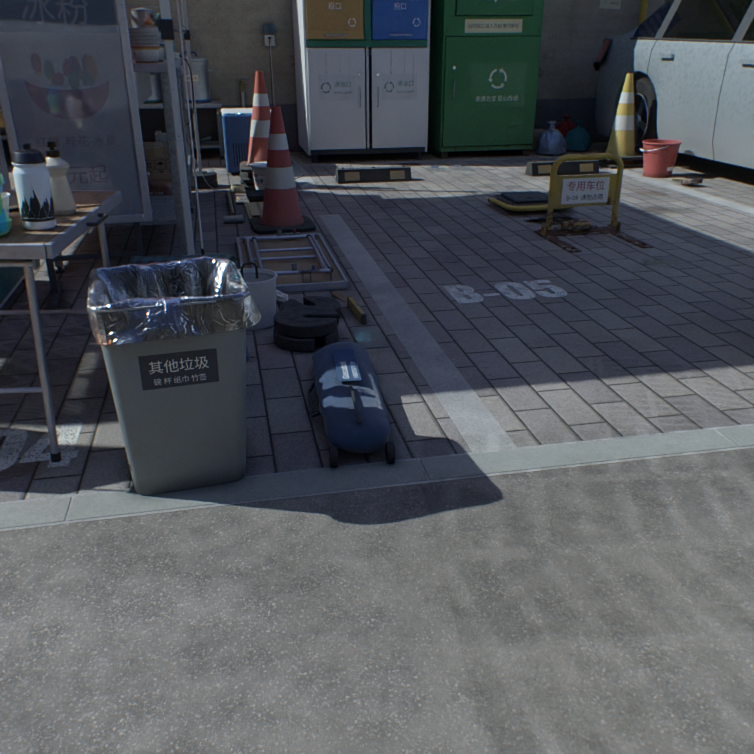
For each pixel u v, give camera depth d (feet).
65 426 6.841
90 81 9.258
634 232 13.728
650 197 16.764
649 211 15.398
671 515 5.544
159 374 5.381
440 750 3.718
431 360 8.240
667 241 13.097
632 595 4.747
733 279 10.998
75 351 8.504
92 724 3.872
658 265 11.707
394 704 3.971
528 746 3.740
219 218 14.922
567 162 19.614
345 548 5.183
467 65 21.528
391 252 12.501
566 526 5.416
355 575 4.921
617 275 11.221
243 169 17.566
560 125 24.635
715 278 11.050
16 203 6.775
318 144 21.404
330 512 5.579
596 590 4.788
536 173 19.474
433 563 5.032
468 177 19.383
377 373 7.924
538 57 21.882
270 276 9.262
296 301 9.648
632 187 17.917
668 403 7.253
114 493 5.813
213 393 5.570
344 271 11.467
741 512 5.582
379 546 5.202
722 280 10.956
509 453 6.359
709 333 8.982
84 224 6.291
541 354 8.396
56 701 4.008
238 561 5.058
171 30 8.302
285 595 4.746
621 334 8.963
